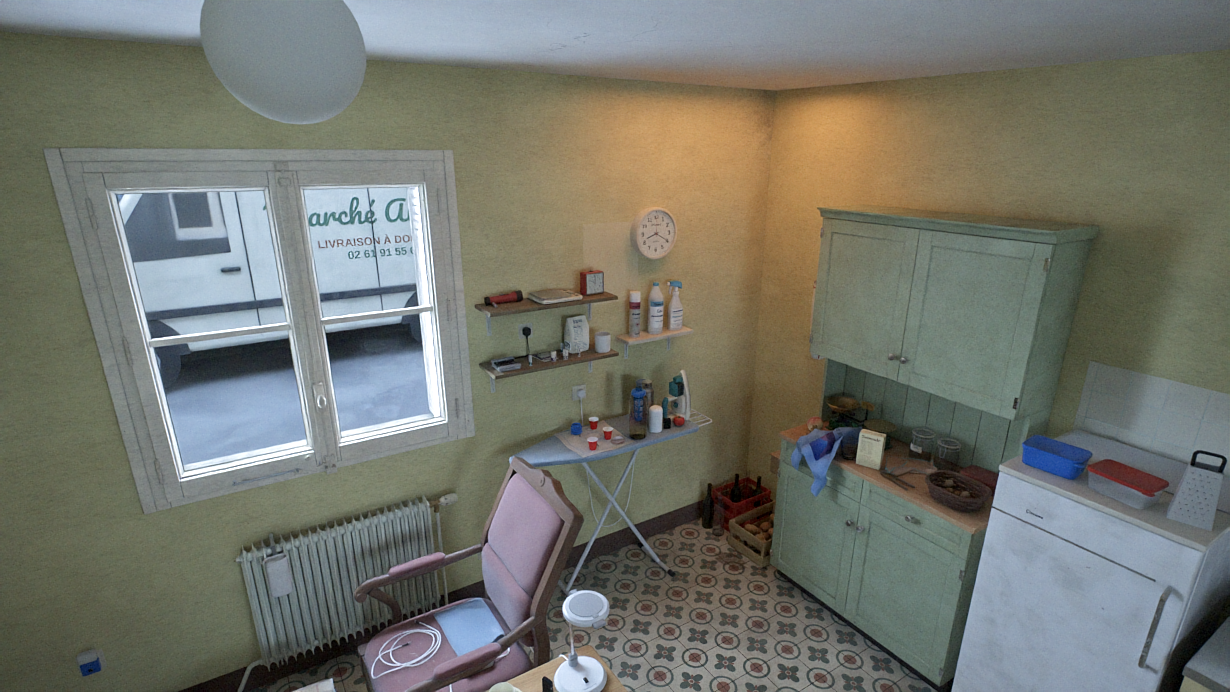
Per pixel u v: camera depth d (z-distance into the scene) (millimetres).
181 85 2062
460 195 2654
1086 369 2400
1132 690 1916
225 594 2573
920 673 2824
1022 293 2268
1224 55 1938
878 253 2733
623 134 2996
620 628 3112
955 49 1982
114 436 2222
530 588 2279
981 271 2376
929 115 2742
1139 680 1895
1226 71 1940
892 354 2722
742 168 3452
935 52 2046
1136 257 2210
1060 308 2316
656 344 3458
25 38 1841
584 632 3085
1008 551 2167
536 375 3095
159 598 2443
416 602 2969
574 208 2961
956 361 2520
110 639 2389
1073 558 1994
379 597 2512
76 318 2077
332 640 2886
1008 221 2390
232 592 2586
